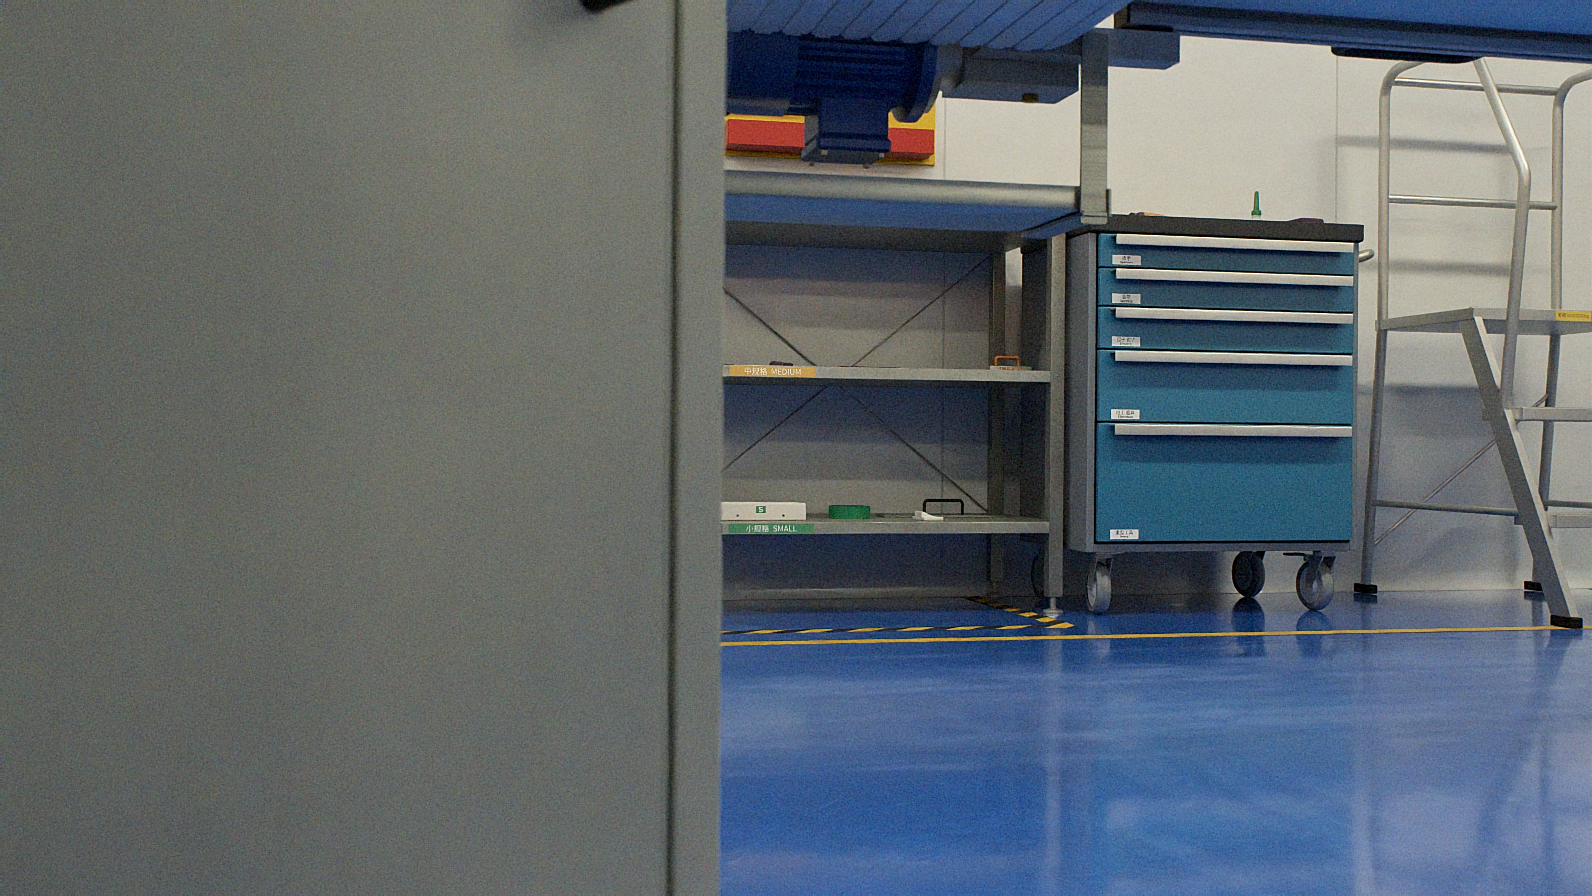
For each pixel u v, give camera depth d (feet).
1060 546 11.959
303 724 1.558
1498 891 4.536
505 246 1.707
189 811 1.483
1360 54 4.810
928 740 6.784
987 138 13.378
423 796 1.645
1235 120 13.873
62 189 1.405
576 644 1.770
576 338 1.768
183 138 1.476
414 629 1.637
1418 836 5.173
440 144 1.654
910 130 12.890
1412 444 14.255
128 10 1.442
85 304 1.419
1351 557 14.126
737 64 4.203
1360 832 5.220
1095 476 11.849
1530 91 13.906
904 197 4.238
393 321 1.619
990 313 13.331
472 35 1.678
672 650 1.869
